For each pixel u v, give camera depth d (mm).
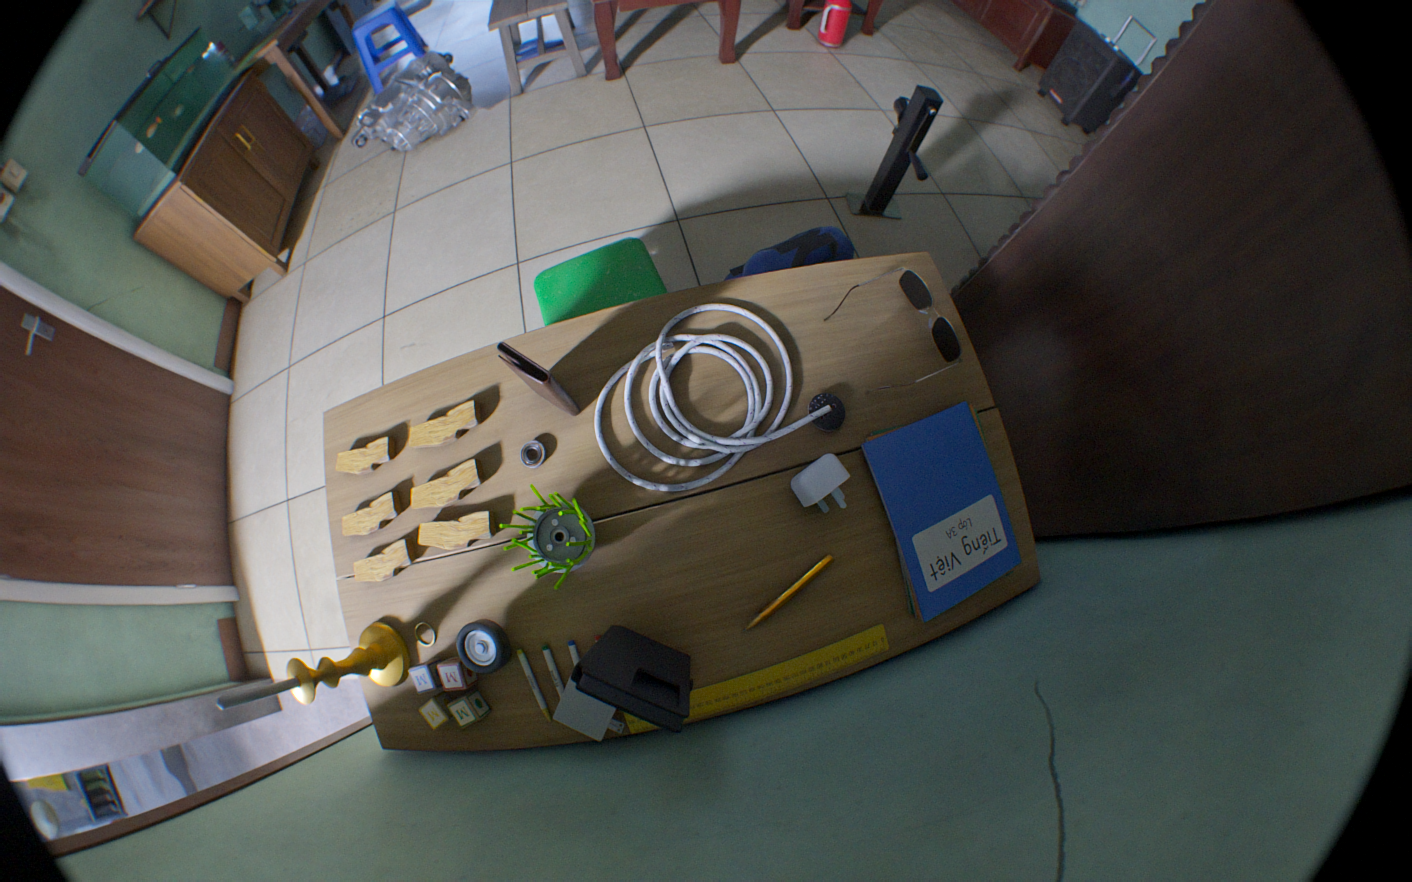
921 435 462
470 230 1193
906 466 456
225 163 705
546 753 416
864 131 1280
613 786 324
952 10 1671
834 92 1330
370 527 451
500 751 430
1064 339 481
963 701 293
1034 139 1344
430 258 1177
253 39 724
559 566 405
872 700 369
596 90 1329
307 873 133
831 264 529
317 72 1341
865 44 1442
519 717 424
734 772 312
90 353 366
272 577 978
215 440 998
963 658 373
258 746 840
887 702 352
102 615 335
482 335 1117
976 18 1484
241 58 677
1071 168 351
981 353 693
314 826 203
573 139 1266
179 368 806
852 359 503
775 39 1421
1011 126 1351
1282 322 116
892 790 219
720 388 496
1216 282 196
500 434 488
